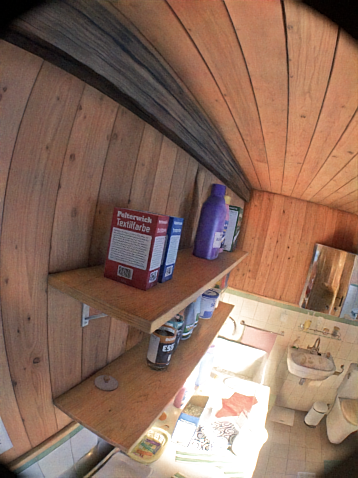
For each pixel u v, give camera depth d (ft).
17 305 1.189
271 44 1.046
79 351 1.811
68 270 1.552
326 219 6.680
